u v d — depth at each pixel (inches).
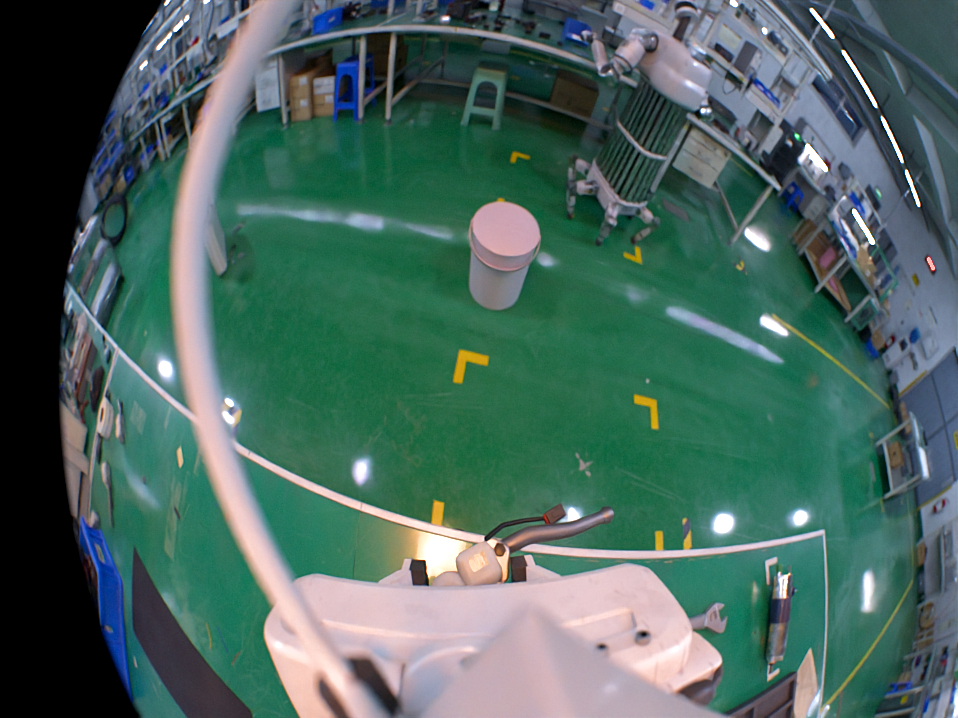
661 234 94.48
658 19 64.33
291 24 51.35
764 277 114.41
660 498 58.38
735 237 108.14
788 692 17.61
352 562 13.99
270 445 36.47
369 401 47.12
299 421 40.52
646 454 61.18
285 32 39.09
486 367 57.20
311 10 39.43
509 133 92.37
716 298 91.55
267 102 51.97
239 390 36.05
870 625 64.39
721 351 82.03
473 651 3.27
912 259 155.63
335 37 47.32
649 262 85.75
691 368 74.86
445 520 44.75
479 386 55.34
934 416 132.14
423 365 53.13
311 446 40.13
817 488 77.51
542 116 105.17
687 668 3.91
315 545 13.31
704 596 20.21
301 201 55.99
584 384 62.70
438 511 44.89
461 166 77.75
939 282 120.97
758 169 82.35
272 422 37.94
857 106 122.32
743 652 18.95
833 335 131.79
